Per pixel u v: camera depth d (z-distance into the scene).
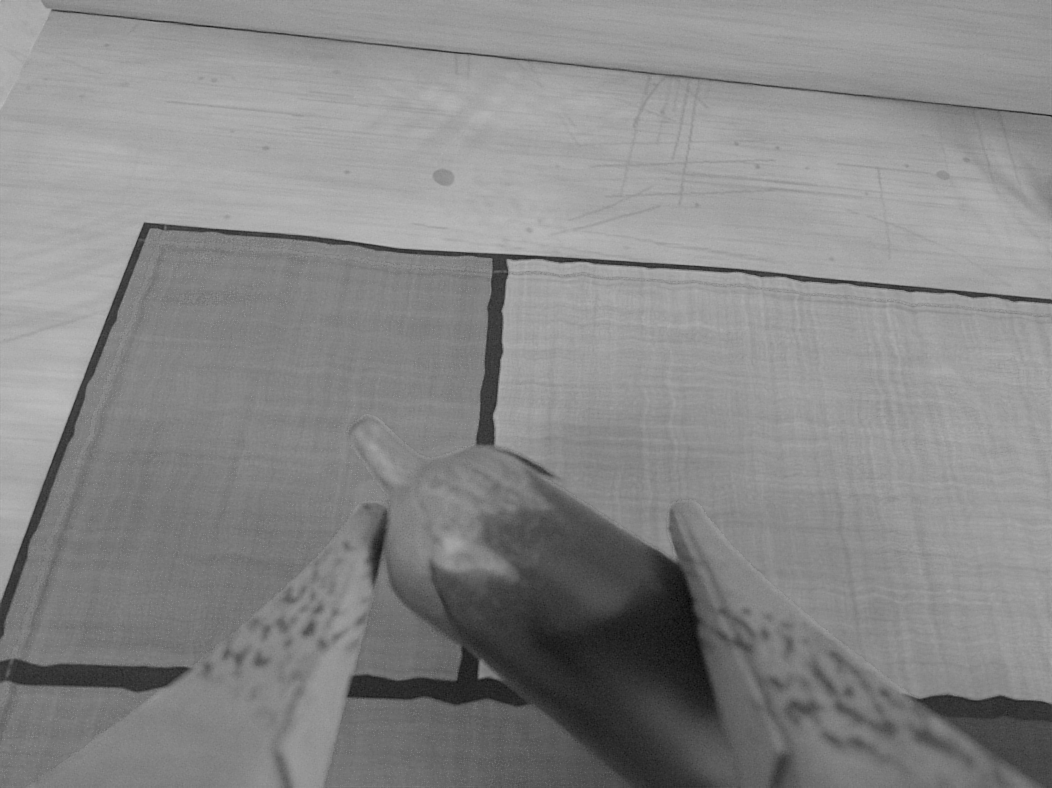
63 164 0.238
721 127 0.275
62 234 0.226
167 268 0.222
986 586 0.201
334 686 0.089
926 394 0.228
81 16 0.269
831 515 0.206
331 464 0.198
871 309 0.241
